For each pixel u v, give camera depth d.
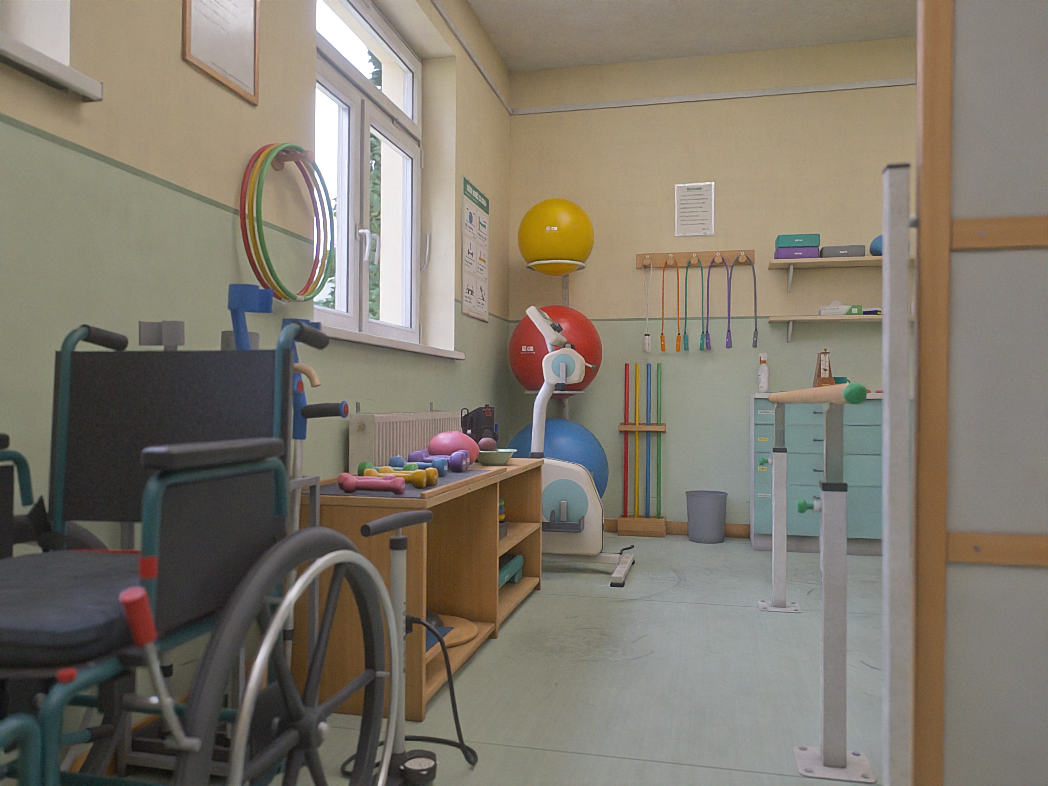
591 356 4.603
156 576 0.956
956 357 1.072
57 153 1.607
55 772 0.846
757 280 4.884
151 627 0.895
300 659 2.131
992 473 1.067
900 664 1.066
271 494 1.221
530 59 5.055
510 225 5.241
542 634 2.832
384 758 1.449
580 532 3.668
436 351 3.703
